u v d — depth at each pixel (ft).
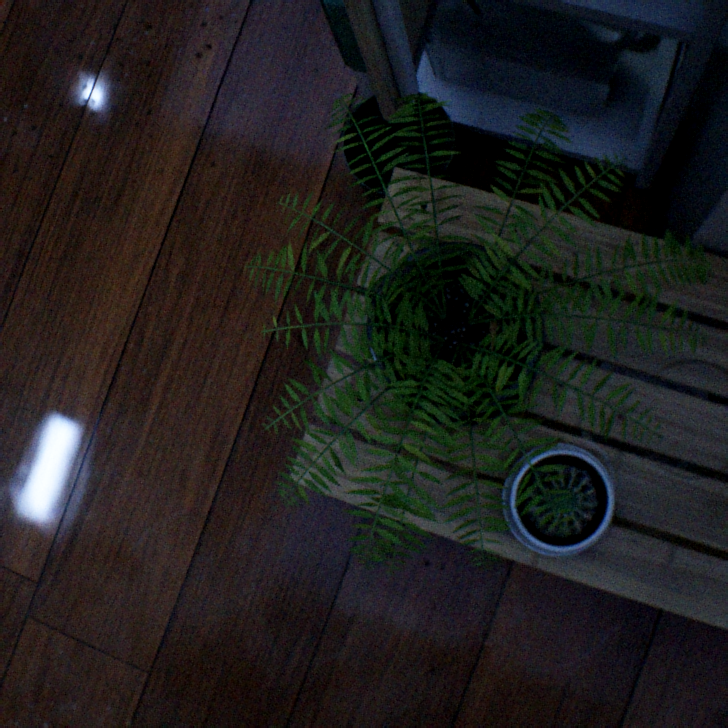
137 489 4.623
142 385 4.744
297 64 4.913
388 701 4.040
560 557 2.676
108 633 4.487
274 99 4.904
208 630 4.354
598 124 4.112
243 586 4.359
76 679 4.474
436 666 4.019
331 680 4.136
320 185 4.722
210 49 5.080
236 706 4.227
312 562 4.296
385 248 3.062
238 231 4.790
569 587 3.936
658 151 3.722
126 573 4.535
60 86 5.297
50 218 5.117
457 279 2.653
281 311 4.630
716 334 2.691
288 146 4.820
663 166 4.246
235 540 4.424
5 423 4.910
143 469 4.638
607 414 2.735
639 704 3.718
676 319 2.738
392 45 2.597
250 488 4.464
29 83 5.362
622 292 2.226
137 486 4.626
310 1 4.977
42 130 5.263
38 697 4.505
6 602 4.674
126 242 4.954
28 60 5.402
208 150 4.943
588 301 2.240
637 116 4.067
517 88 4.101
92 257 4.990
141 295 4.860
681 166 3.828
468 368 2.579
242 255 4.754
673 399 2.686
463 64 4.059
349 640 4.159
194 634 4.368
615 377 2.754
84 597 4.565
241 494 4.470
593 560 2.645
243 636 4.301
